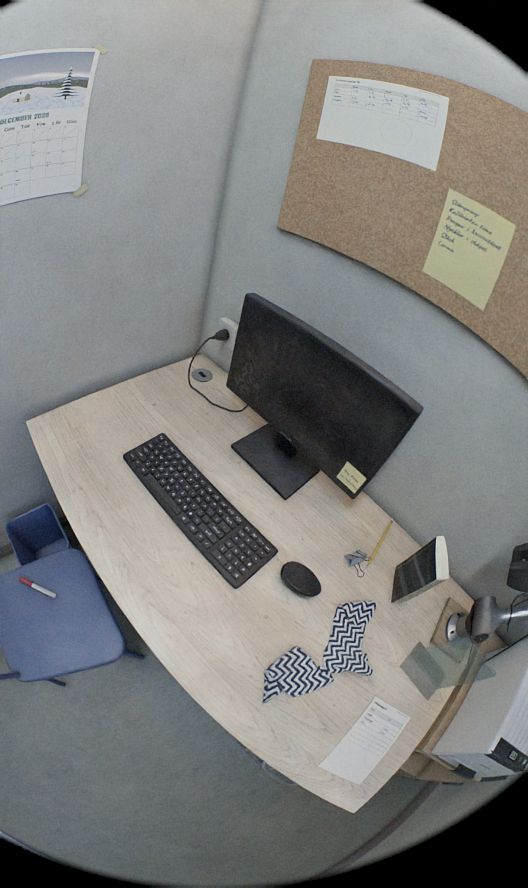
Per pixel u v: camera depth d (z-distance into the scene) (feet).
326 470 2.335
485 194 0.882
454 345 1.588
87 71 0.897
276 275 2.555
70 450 2.539
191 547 2.122
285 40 0.953
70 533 4.260
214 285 3.233
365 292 1.983
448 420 1.809
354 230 1.758
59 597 2.367
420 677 1.386
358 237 1.764
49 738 1.877
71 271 2.178
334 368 1.936
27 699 2.231
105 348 2.962
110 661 2.049
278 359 2.300
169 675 3.035
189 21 0.745
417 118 0.878
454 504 1.928
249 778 1.891
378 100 0.967
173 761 2.047
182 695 2.844
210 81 1.441
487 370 1.438
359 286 1.999
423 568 1.707
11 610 2.113
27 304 2.085
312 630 1.747
